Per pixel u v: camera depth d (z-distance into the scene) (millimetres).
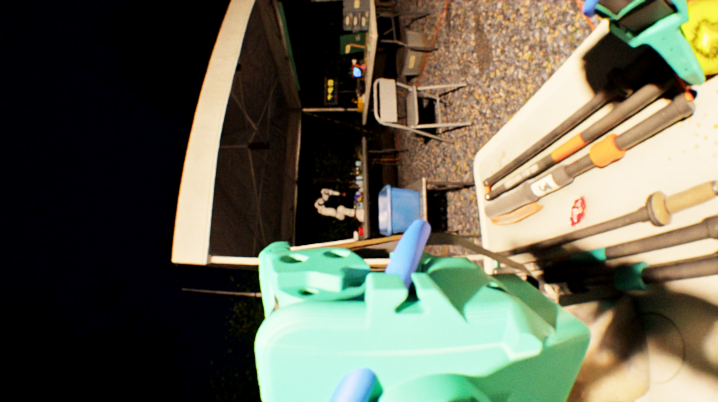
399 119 5228
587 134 236
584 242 263
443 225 2806
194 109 29882
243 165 4052
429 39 3117
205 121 1828
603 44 214
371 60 2953
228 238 2746
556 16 1053
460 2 2130
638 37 112
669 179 159
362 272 58
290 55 3925
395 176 5516
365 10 2760
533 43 1258
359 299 51
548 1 1071
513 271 377
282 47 3632
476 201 2102
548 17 1105
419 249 59
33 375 3049
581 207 261
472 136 2148
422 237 63
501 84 1651
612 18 109
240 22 2119
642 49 169
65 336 5162
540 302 55
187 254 1569
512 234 419
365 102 3755
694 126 132
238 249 2908
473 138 2137
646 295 174
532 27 1240
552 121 316
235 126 3937
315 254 62
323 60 22082
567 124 267
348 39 3311
